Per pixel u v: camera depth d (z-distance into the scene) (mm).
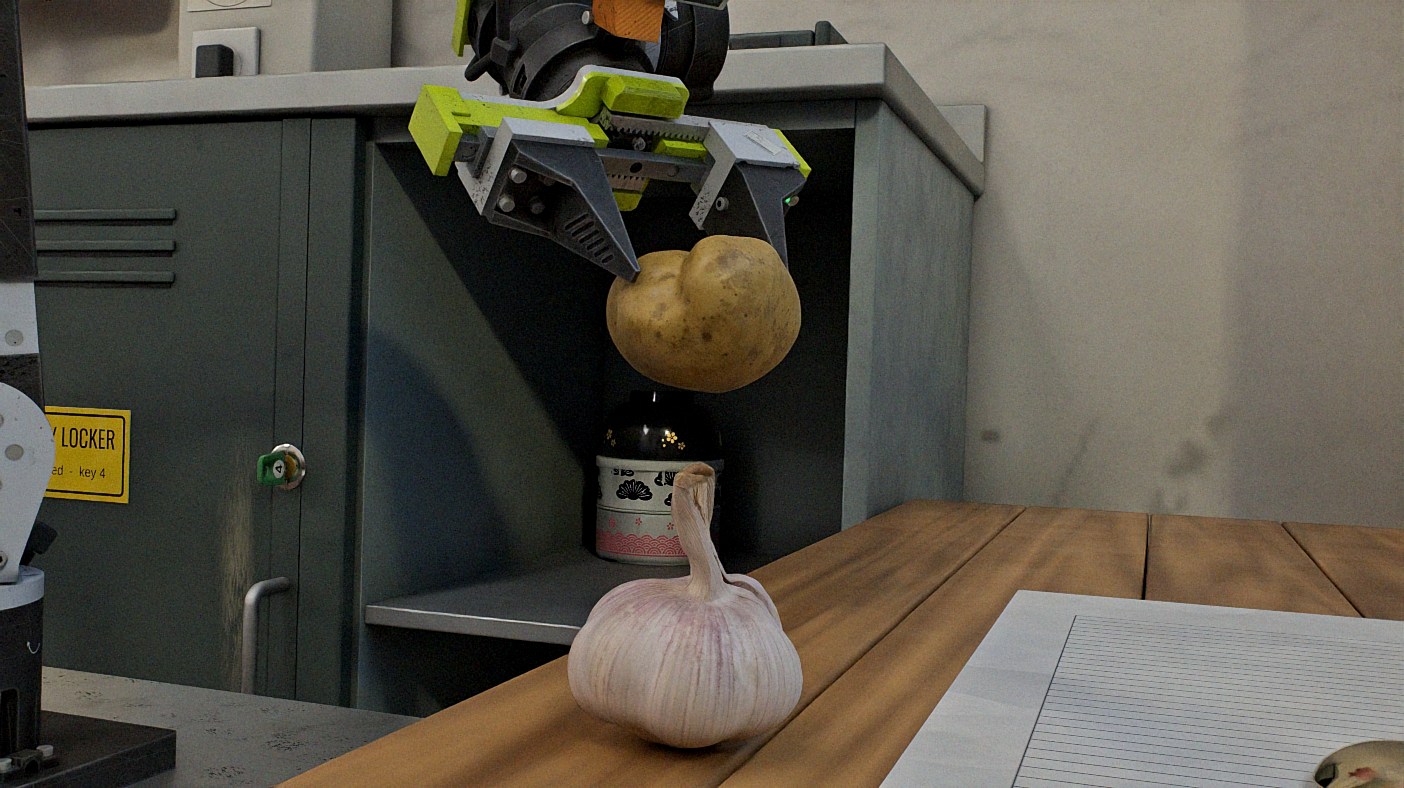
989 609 531
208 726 620
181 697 671
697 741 300
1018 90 1323
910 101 938
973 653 442
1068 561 684
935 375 1136
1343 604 573
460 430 1155
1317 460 1235
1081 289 1304
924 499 1013
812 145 1077
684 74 657
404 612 1012
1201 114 1267
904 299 987
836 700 373
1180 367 1274
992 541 759
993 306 1332
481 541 1198
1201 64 1267
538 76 580
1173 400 1277
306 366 1010
